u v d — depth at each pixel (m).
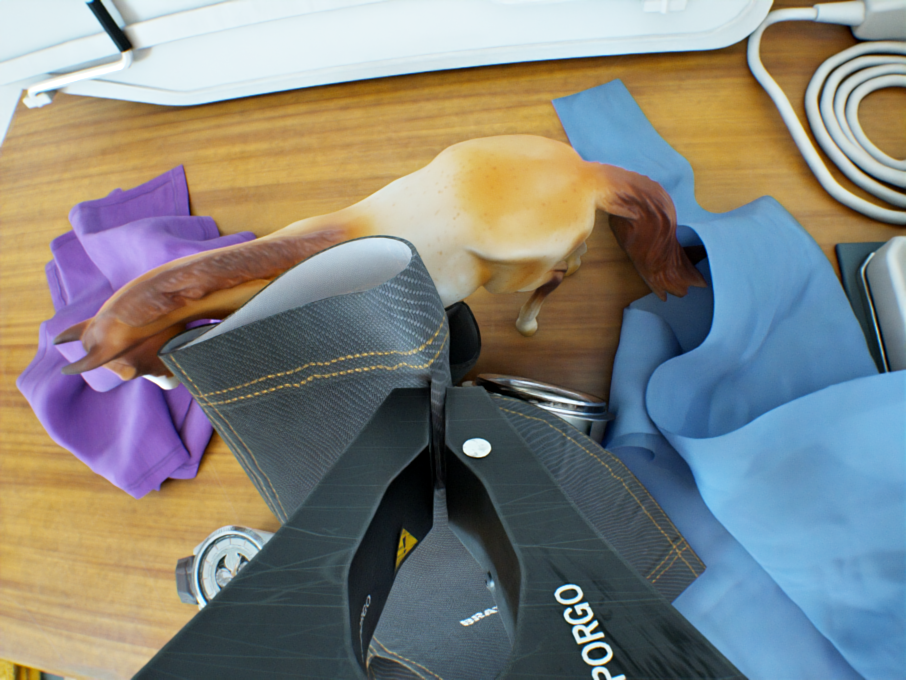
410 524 0.108
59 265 0.339
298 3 0.286
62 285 0.342
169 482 0.291
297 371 0.147
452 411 0.115
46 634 0.277
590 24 0.295
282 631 0.070
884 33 0.284
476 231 0.164
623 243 0.211
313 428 0.155
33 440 0.314
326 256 0.152
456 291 0.182
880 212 0.261
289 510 0.183
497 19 0.296
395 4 0.291
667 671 0.064
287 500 0.180
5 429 0.320
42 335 0.329
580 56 0.315
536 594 0.076
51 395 0.293
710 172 0.290
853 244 0.261
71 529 0.293
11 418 0.322
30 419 0.319
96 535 0.289
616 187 0.177
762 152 0.288
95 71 0.318
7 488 0.308
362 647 0.087
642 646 0.068
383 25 0.303
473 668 0.229
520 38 0.307
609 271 0.283
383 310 0.117
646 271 0.231
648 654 0.067
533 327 0.268
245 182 0.340
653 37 0.297
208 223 0.325
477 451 0.103
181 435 0.293
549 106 0.319
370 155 0.329
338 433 0.152
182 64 0.328
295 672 0.065
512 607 0.089
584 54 0.313
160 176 0.353
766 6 0.274
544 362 0.276
